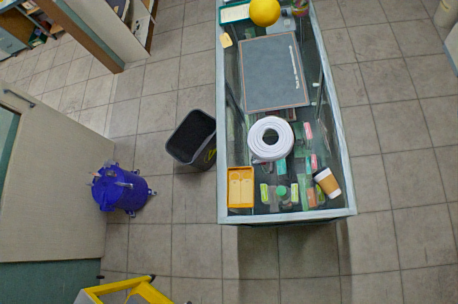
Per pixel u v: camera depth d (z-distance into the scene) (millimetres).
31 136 1472
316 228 1658
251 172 960
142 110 2387
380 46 1964
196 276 1756
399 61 1876
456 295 1270
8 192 1275
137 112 2396
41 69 3174
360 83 1908
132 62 2655
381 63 1913
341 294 1472
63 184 1690
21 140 1398
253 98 1061
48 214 1527
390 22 2012
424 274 1367
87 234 1843
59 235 1584
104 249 1997
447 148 1568
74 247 1693
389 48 1936
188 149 1982
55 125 1675
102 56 2374
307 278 1564
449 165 1530
